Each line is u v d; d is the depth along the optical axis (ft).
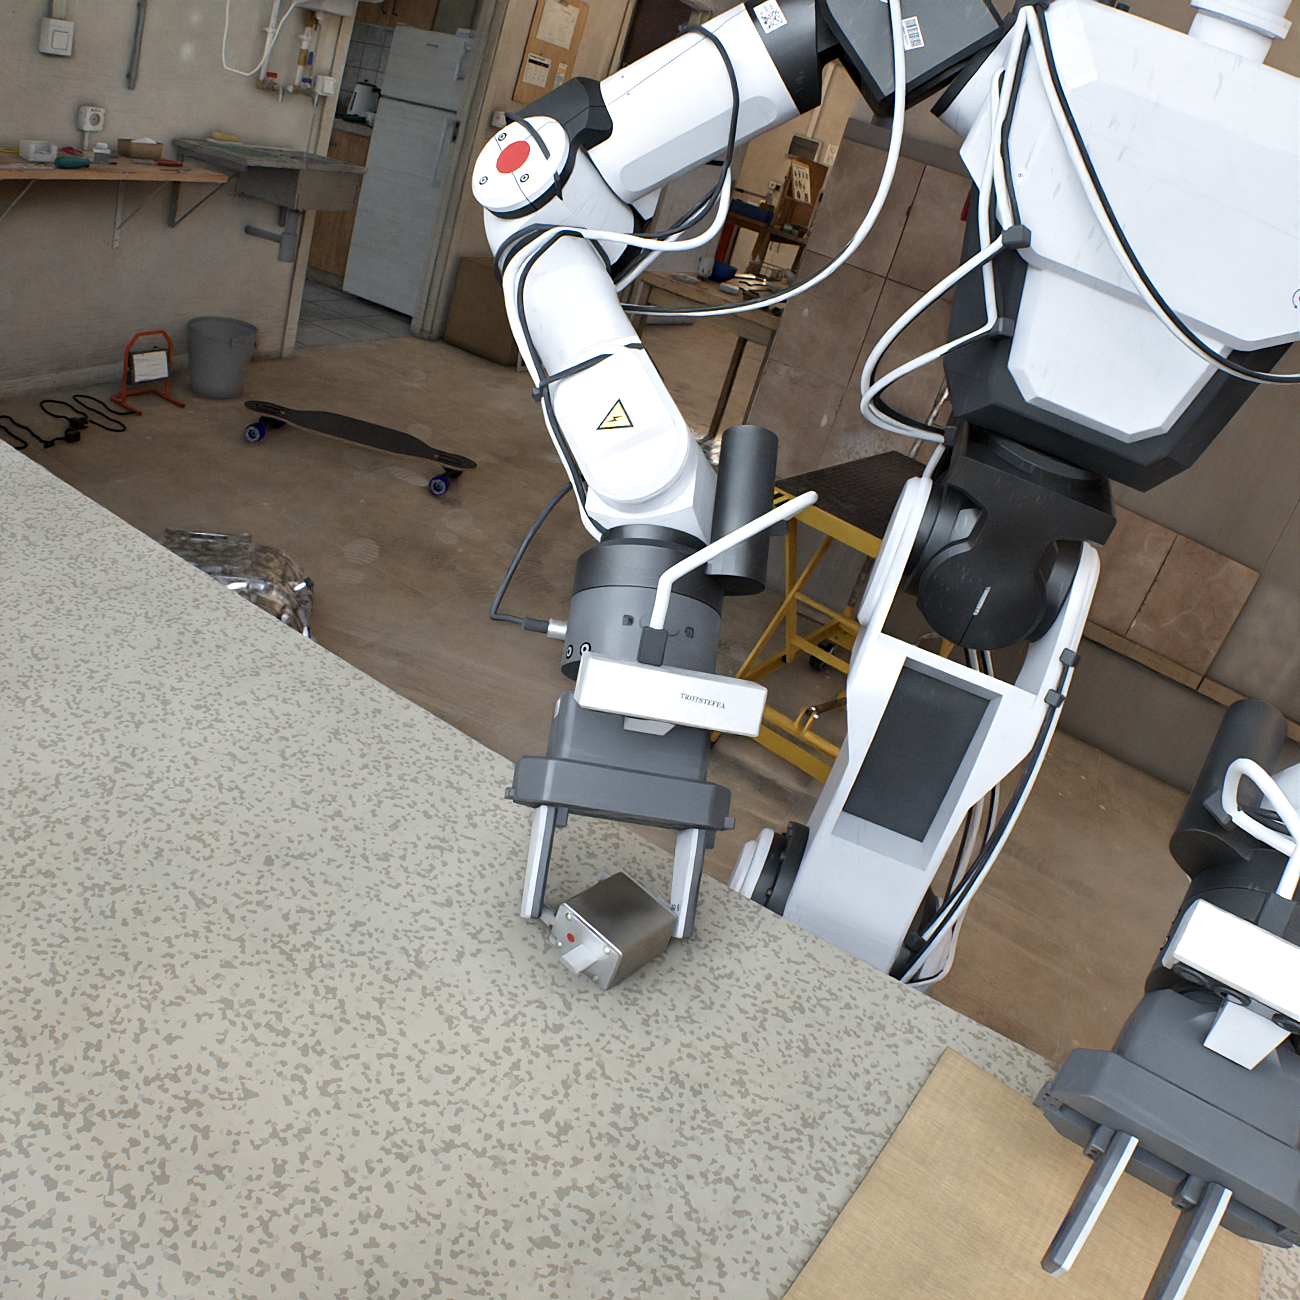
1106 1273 1.312
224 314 11.259
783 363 9.202
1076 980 5.867
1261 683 7.995
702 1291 1.188
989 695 2.494
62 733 1.776
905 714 2.611
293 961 1.499
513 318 1.889
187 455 9.086
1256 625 7.880
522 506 10.168
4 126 7.640
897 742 2.634
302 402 11.196
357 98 16.232
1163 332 1.861
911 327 8.527
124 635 2.113
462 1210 1.210
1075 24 1.633
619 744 1.713
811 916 2.575
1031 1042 5.282
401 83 14.408
